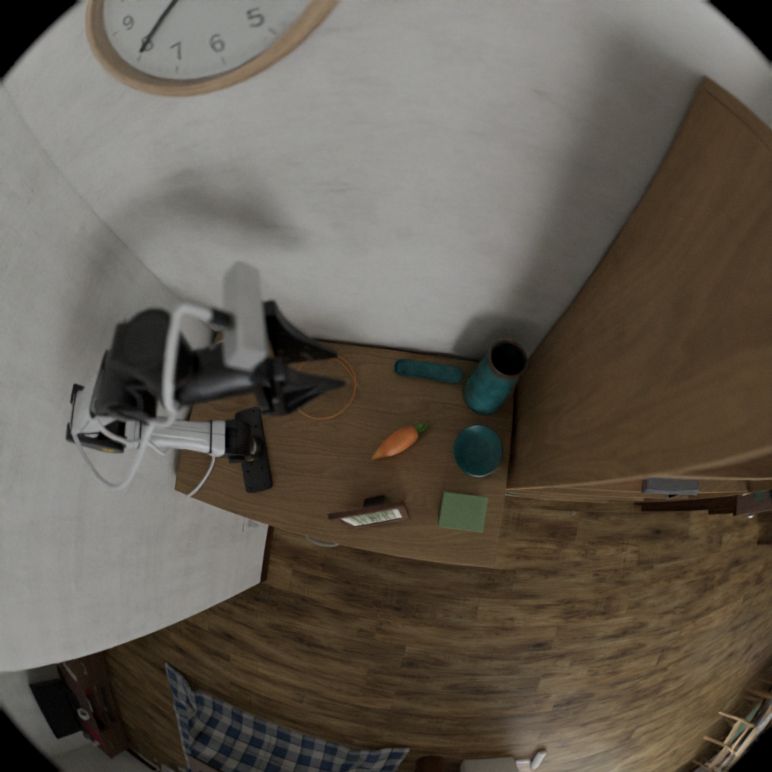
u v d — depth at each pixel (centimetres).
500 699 102.8
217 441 52.9
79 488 38.9
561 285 42.1
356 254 45.3
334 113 22.8
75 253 31.8
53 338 31.3
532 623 116.3
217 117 21.9
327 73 18.2
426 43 14.5
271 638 120.6
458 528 56.5
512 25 10.9
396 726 101.0
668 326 20.5
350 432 69.5
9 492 20.8
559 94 16.1
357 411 70.8
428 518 62.9
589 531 127.8
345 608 125.5
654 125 14.1
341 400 71.8
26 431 26.3
